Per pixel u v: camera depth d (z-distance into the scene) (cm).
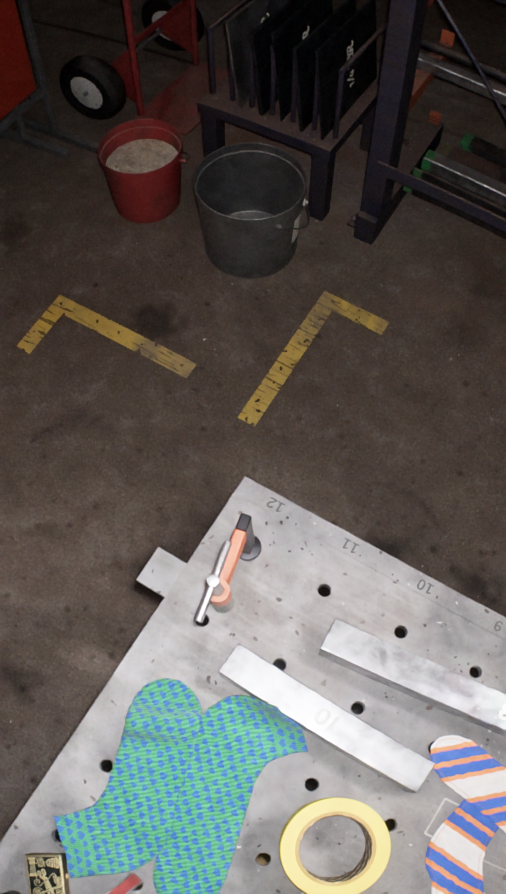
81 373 201.5
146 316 208.9
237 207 222.5
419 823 76.4
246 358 202.6
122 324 207.9
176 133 210.4
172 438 193.0
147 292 212.4
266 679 80.5
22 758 159.1
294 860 70.7
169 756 79.9
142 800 77.8
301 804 77.9
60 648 170.5
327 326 206.6
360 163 234.0
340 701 82.9
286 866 70.4
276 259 207.9
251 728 81.3
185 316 208.6
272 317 208.1
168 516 184.2
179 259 217.3
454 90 252.2
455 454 189.9
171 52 262.4
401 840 75.6
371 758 76.5
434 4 279.8
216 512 184.4
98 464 190.2
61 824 75.9
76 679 167.3
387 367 200.9
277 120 201.2
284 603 88.0
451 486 186.2
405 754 76.5
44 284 214.6
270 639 86.2
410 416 194.7
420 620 86.7
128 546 181.0
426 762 76.0
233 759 79.8
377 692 83.2
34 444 192.8
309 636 86.3
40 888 71.2
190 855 74.9
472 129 242.5
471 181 212.1
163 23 224.7
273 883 73.9
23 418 196.1
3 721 162.8
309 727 78.1
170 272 215.3
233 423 194.5
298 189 204.2
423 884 73.1
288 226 197.3
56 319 209.1
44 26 275.0
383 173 193.3
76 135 242.4
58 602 175.2
